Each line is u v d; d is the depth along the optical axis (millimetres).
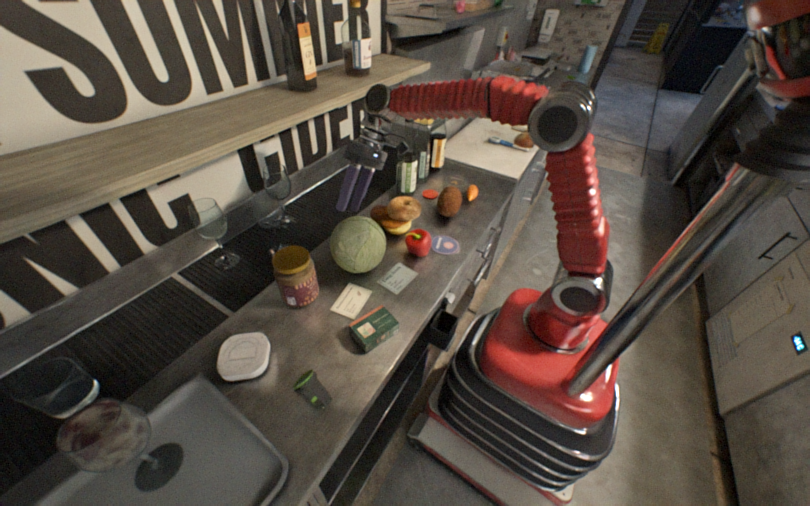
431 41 1498
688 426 1518
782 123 350
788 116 347
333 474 917
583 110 538
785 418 1196
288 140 1115
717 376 1599
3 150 586
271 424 633
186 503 538
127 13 652
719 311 1796
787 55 306
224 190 977
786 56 308
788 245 1539
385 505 1253
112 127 695
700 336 1898
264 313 830
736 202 399
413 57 1491
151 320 796
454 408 1182
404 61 1257
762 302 1529
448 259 1005
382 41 1331
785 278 1469
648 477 1359
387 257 1002
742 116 2682
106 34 638
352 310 844
